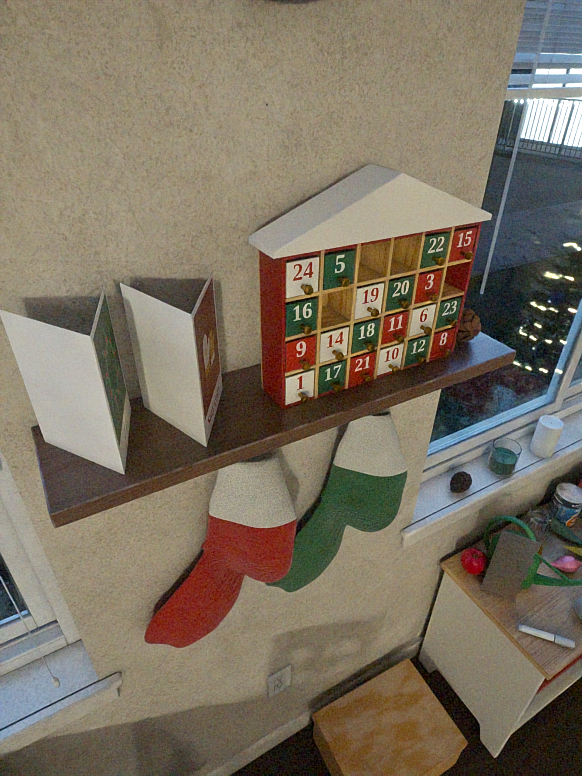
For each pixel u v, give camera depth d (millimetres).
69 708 929
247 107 574
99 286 591
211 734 1331
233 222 635
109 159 530
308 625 1297
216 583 936
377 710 1511
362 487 948
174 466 576
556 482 1684
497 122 771
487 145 784
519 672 1334
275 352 637
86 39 470
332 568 1210
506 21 689
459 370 761
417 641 1772
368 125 663
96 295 595
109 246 574
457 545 1528
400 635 1668
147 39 494
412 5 611
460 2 641
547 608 1366
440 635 1627
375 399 694
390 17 605
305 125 619
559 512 1587
